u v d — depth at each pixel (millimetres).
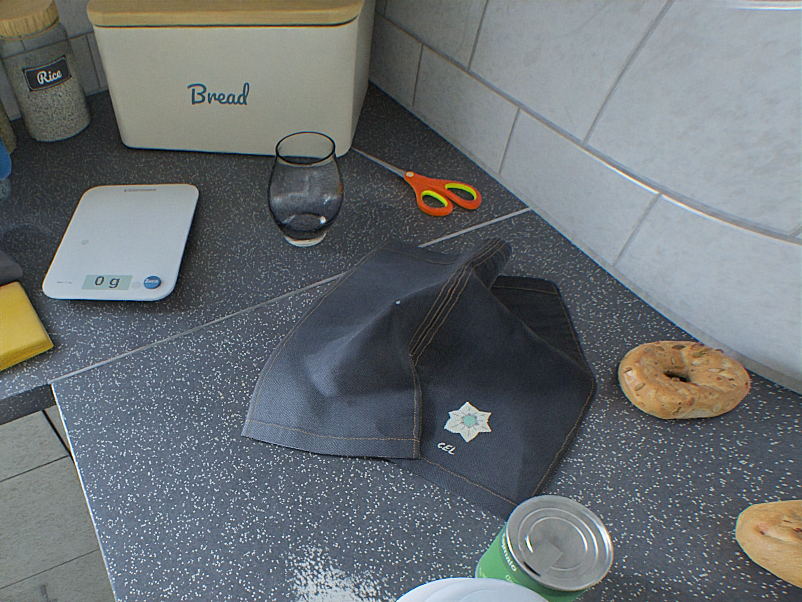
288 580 473
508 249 597
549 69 603
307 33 650
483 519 481
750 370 528
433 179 723
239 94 733
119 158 846
